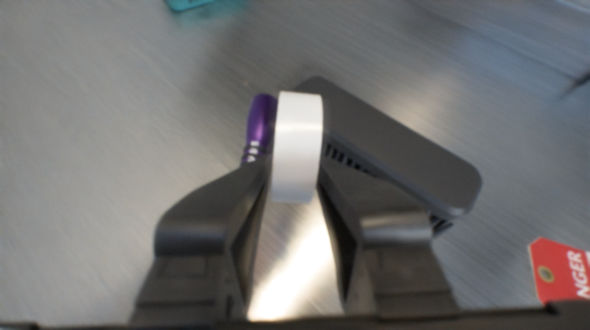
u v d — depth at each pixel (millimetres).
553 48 386
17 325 60
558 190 281
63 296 195
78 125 278
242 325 62
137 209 235
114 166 256
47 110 286
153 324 59
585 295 223
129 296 198
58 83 308
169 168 259
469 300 215
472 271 228
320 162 123
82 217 227
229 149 277
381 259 70
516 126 328
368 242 72
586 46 362
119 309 194
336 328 58
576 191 282
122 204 236
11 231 217
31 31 355
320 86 267
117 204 236
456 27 445
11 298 192
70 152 260
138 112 294
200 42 370
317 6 447
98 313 191
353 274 83
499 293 220
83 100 297
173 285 65
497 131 321
